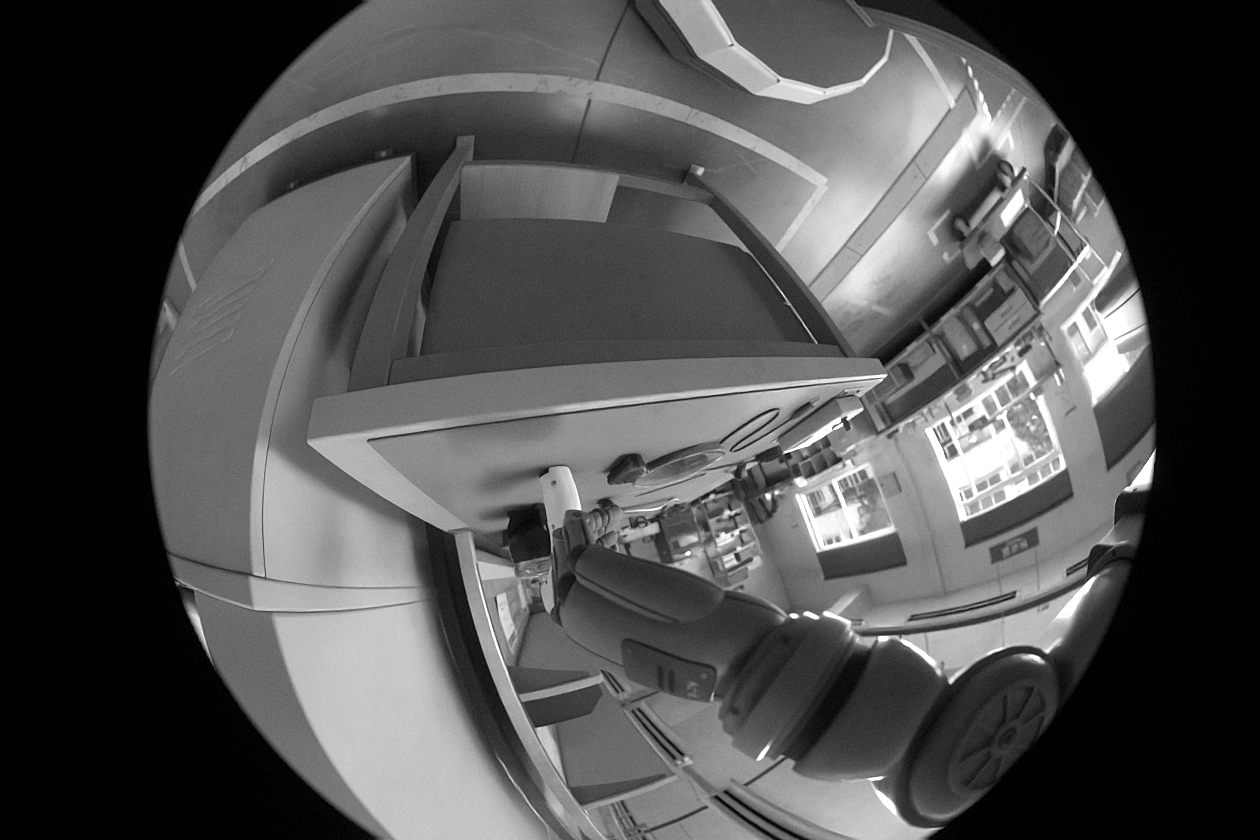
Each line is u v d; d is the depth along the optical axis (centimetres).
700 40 25.7
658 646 9.4
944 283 170.7
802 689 5.8
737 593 10.3
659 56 37.6
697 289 46.0
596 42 31.3
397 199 37.0
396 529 37.7
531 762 42.8
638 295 40.2
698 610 9.6
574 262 39.5
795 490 488.6
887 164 71.4
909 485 294.4
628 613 10.5
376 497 33.1
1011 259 133.8
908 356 248.4
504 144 49.5
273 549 9.3
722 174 75.1
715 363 27.9
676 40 28.0
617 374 23.4
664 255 48.2
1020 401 156.8
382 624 22.8
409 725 15.2
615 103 48.4
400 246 24.7
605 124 53.4
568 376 21.8
